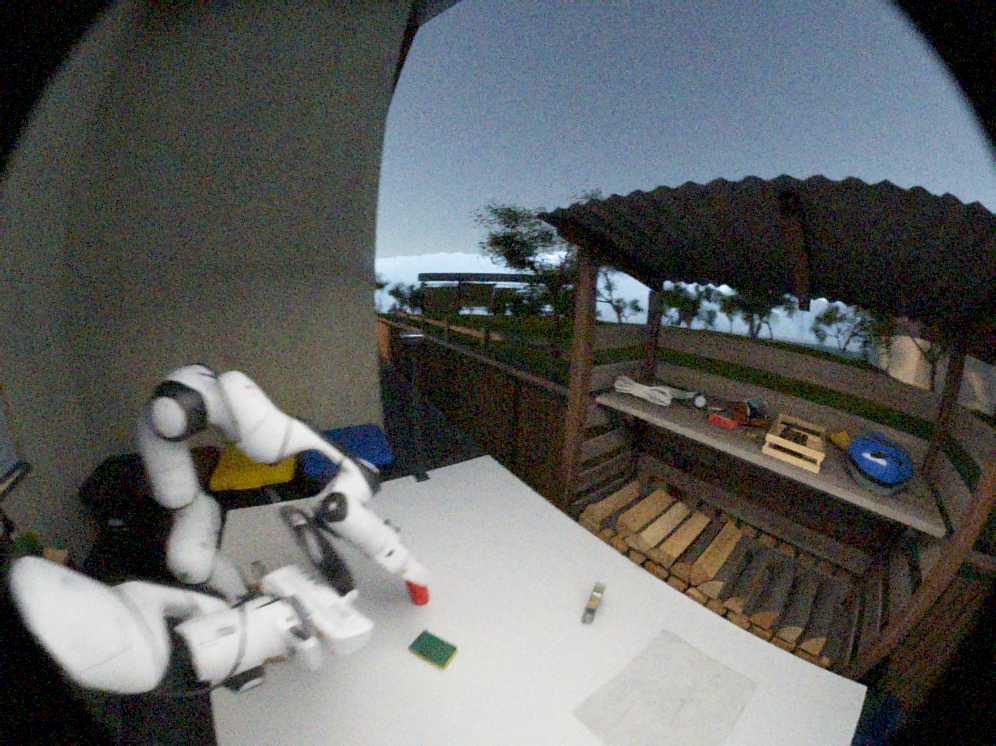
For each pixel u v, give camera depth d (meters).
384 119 1.509
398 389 5.475
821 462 0.555
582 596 0.720
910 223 0.165
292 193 1.366
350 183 1.542
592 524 1.249
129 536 0.661
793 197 0.379
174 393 0.291
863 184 0.204
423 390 4.912
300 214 1.434
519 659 0.527
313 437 0.523
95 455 0.748
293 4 0.733
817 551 0.660
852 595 0.427
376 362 1.921
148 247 0.891
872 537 0.444
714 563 0.786
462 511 1.115
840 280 0.534
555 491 2.271
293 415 1.676
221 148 0.997
